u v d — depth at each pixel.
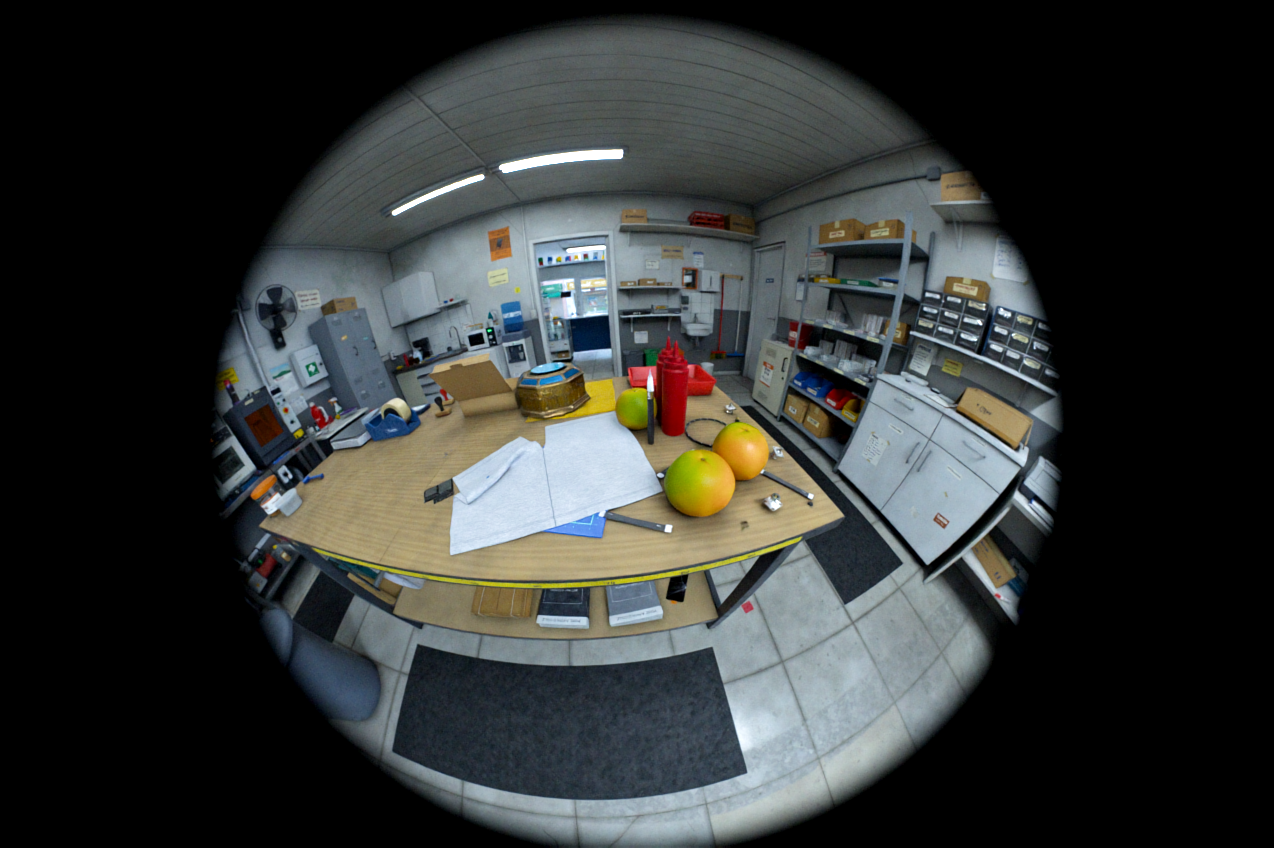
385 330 2.001
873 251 0.947
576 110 0.662
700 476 0.278
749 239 2.347
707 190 1.901
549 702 0.527
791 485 0.354
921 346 0.883
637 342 3.156
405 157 0.530
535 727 0.431
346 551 0.215
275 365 0.619
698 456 0.305
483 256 2.172
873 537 0.989
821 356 1.598
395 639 0.570
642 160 1.346
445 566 0.244
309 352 0.928
